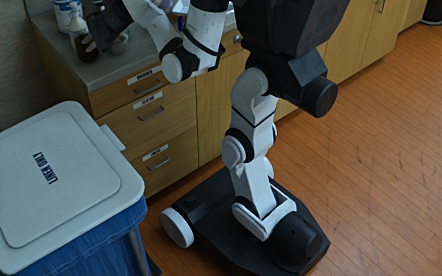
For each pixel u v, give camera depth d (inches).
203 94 71.12
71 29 54.09
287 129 97.19
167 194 83.66
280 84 46.43
